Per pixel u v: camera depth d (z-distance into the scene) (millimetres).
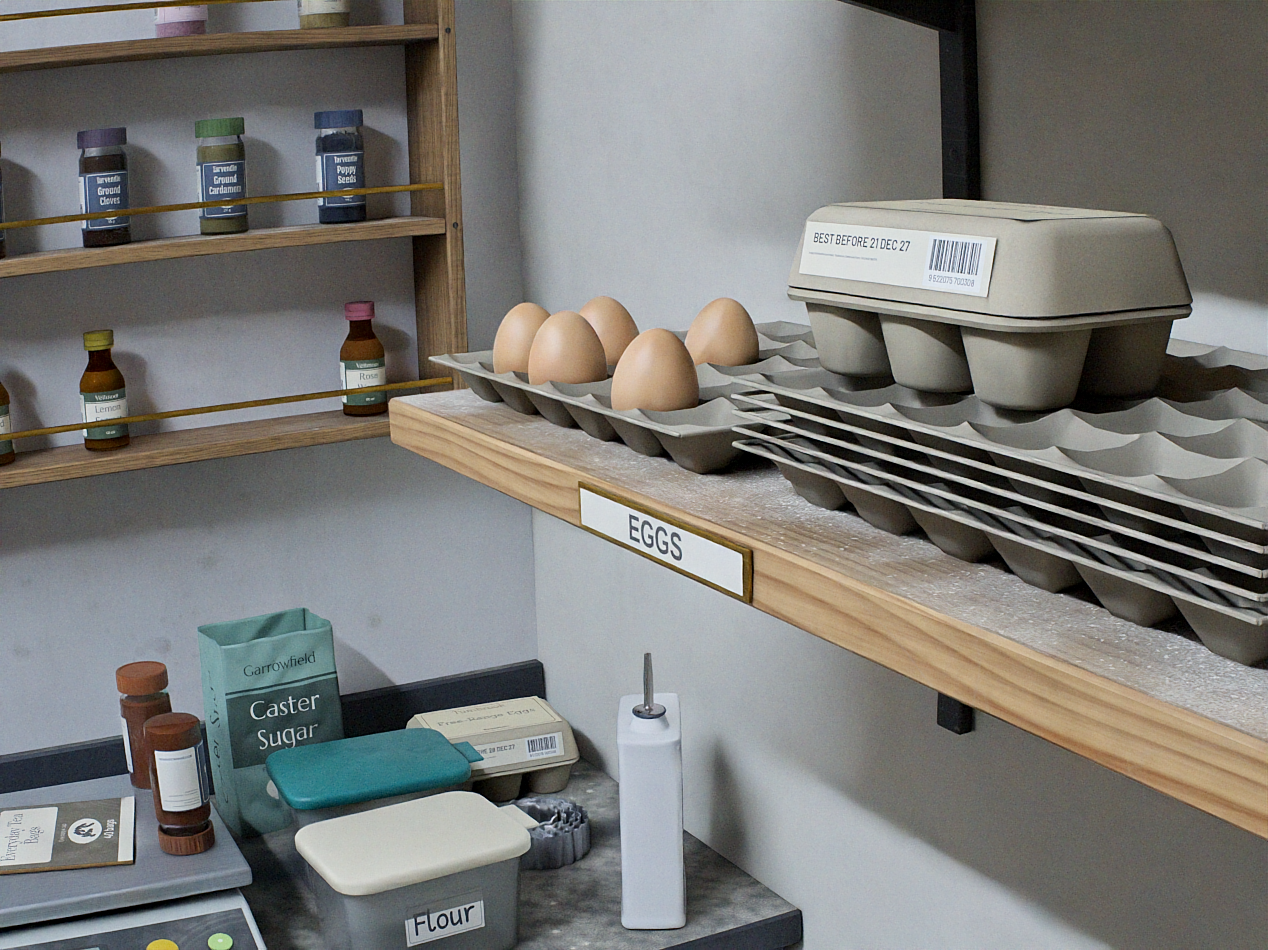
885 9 937
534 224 1580
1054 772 1006
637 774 1247
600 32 1403
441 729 1531
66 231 1405
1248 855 856
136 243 1389
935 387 634
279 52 1461
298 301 1522
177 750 1209
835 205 676
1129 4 844
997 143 969
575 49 1450
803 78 1143
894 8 940
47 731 1489
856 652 587
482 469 878
